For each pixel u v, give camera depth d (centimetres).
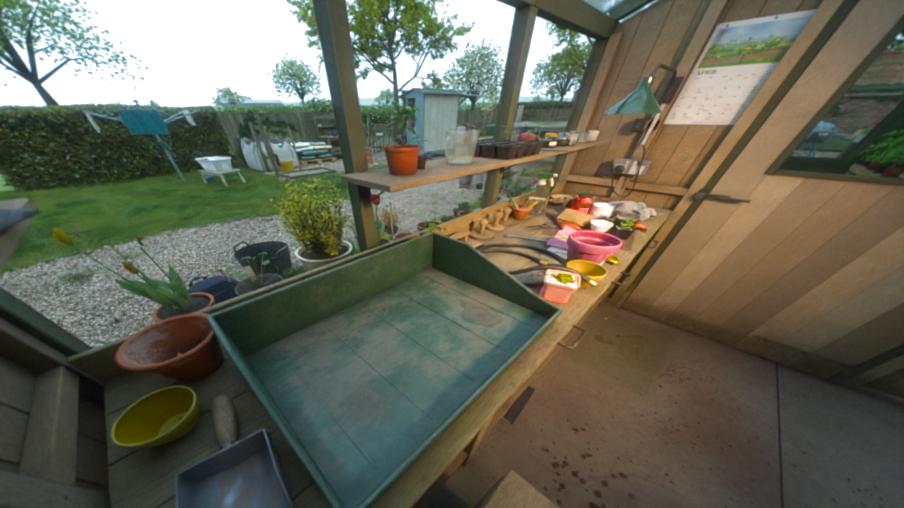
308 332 64.4
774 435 110.8
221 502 36.2
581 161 158.3
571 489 96.1
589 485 97.0
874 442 108.0
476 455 106.0
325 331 64.6
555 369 140.7
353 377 53.2
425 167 77.4
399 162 65.0
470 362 55.9
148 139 568.0
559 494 94.9
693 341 156.2
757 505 91.4
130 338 49.3
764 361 143.2
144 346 50.7
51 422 38.9
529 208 124.0
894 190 95.4
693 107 118.8
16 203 32.3
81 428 47.2
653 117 126.8
